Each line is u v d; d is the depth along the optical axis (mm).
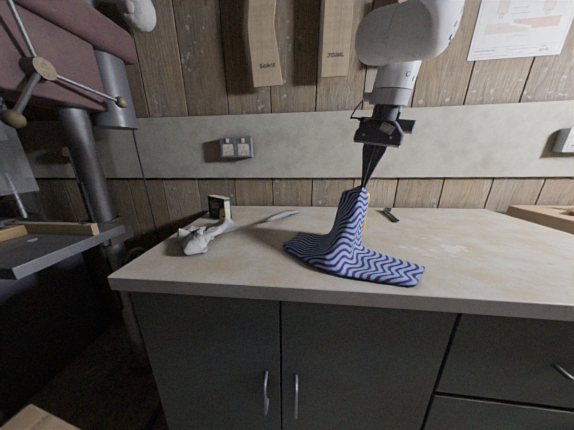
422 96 804
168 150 965
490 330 386
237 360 487
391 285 382
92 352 1146
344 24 717
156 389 906
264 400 466
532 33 712
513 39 722
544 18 697
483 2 701
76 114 642
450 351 411
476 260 465
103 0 822
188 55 849
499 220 730
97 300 1229
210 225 704
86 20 608
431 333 402
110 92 731
